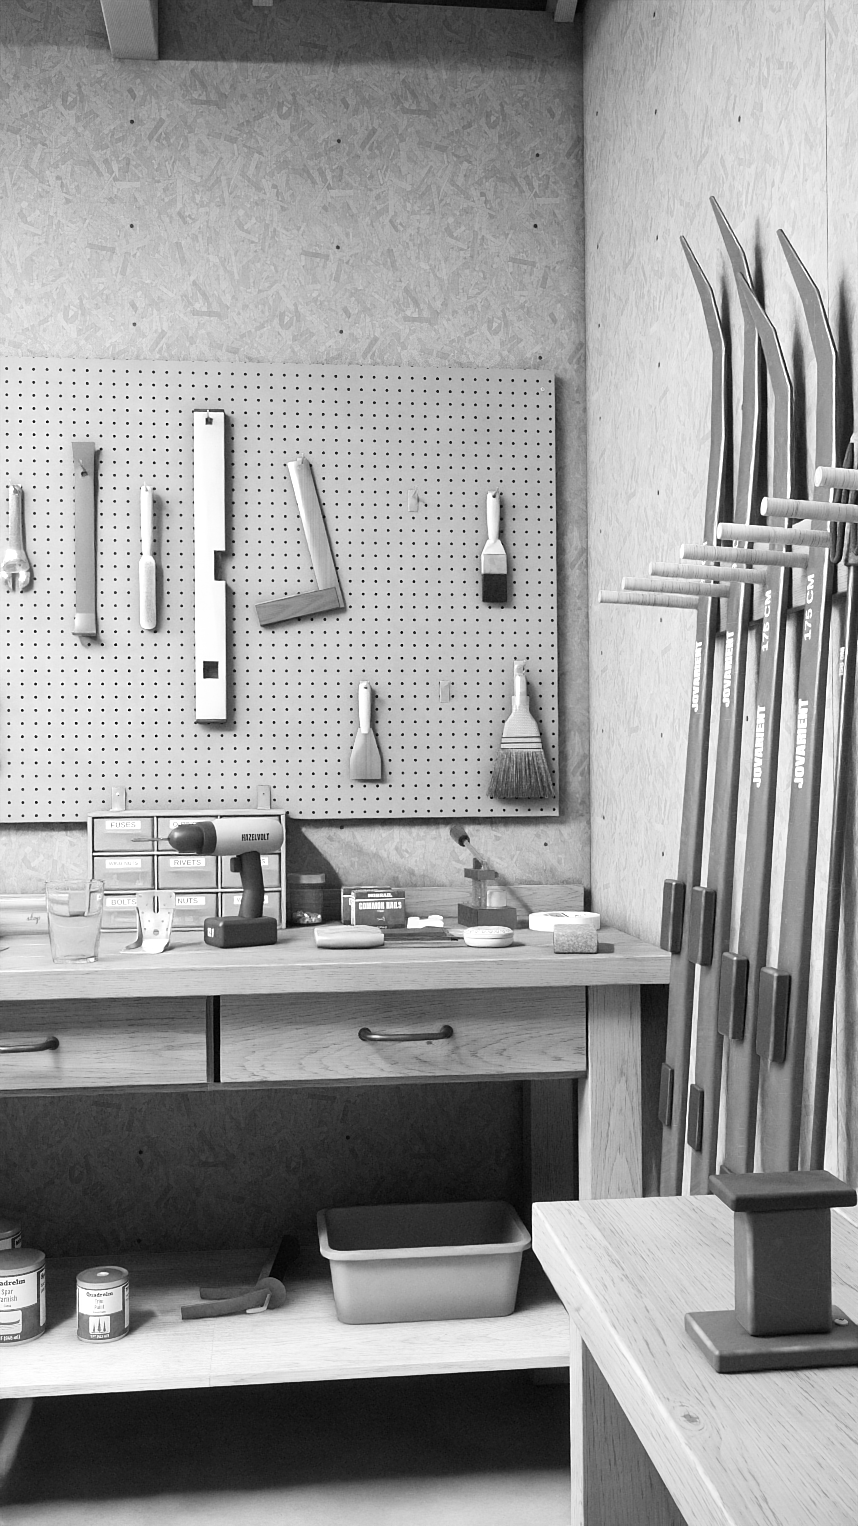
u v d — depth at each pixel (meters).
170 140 2.735
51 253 2.708
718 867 1.796
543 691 2.784
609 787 2.657
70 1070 2.103
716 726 2.022
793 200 1.713
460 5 2.886
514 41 2.814
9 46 2.702
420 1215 2.548
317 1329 2.302
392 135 2.785
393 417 2.755
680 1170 1.918
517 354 2.809
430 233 2.791
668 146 2.238
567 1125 2.693
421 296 2.788
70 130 2.714
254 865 2.333
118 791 2.685
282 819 2.571
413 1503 2.250
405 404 2.758
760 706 1.695
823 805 1.635
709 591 1.878
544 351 2.815
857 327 1.531
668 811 2.267
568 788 2.812
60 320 2.708
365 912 2.544
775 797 1.662
